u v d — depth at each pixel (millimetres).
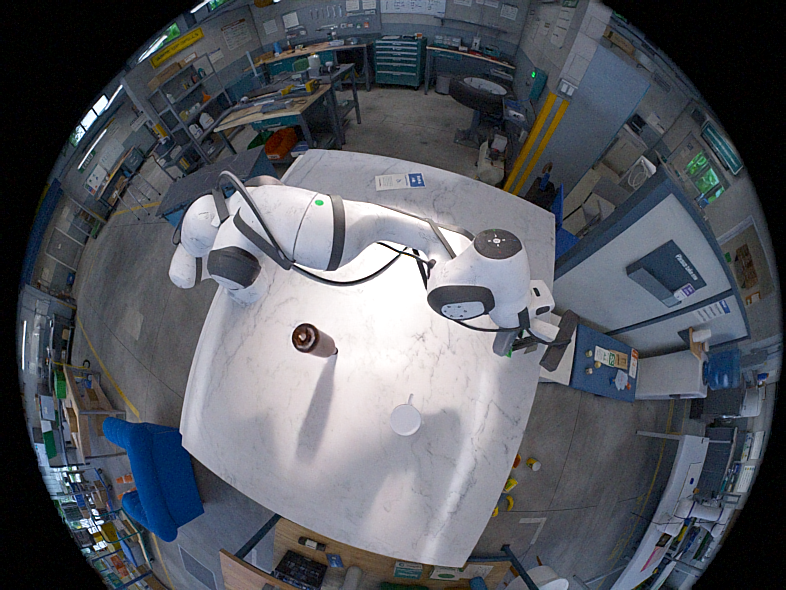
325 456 693
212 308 787
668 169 1167
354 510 657
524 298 355
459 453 697
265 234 262
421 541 633
